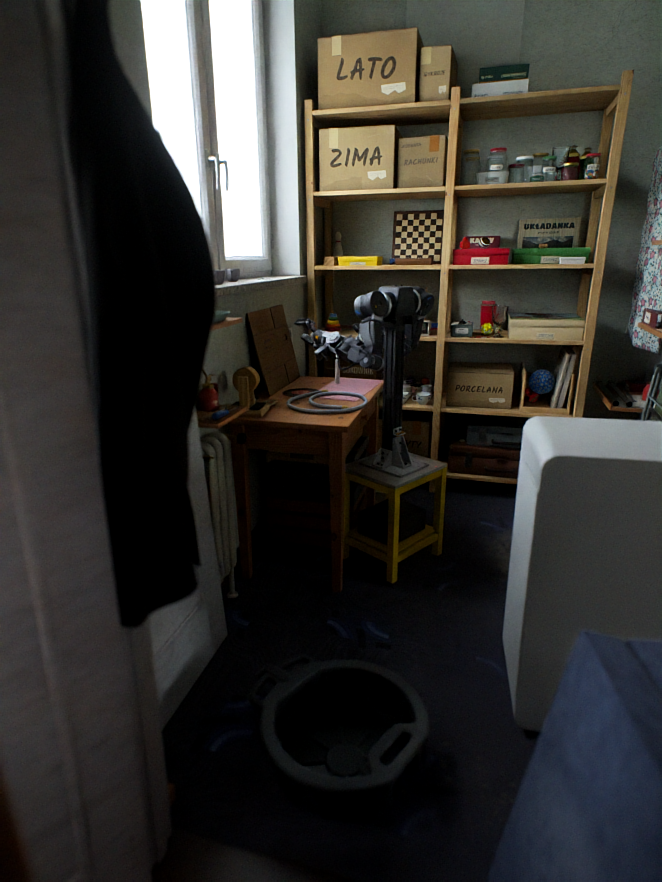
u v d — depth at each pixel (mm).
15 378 841
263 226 3060
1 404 833
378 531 2524
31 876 518
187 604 1892
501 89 2840
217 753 1660
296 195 3065
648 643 1069
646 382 3300
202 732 1733
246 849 1398
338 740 1696
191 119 2327
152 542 1124
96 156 900
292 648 2089
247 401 2273
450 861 1370
